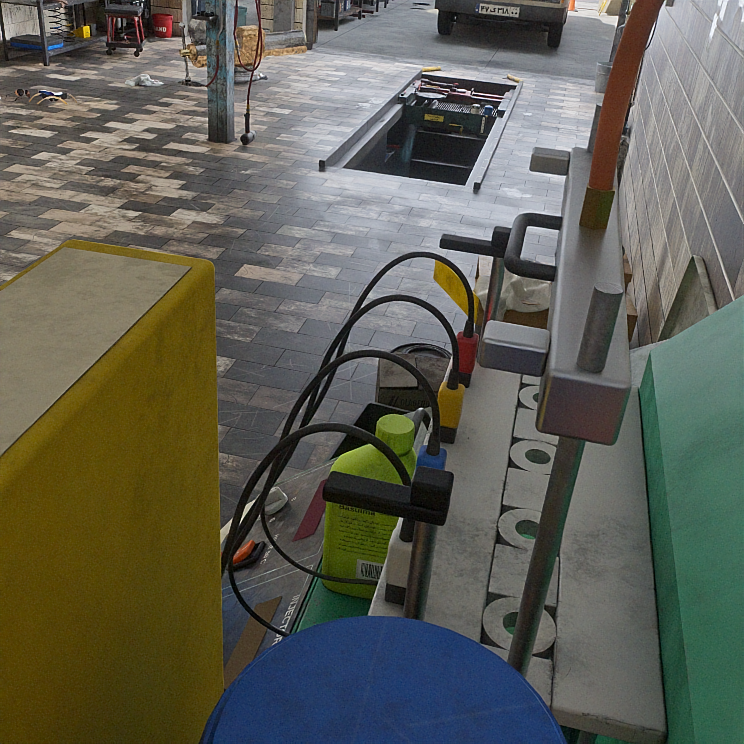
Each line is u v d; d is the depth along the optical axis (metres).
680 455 0.484
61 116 6.017
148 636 0.177
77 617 0.141
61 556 0.132
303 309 3.607
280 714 0.140
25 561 0.121
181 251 4.056
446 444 0.549
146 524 0.165
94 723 0.156
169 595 0.186
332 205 4.790
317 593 0.773
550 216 0.465
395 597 0.420
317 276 3.917
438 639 0.157
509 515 0.491
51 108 6.188
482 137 8.241
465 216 4.794
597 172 0.410
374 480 0.352
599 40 11.357
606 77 8.113
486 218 4.790
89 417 0.133
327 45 9.429
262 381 3.069
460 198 5.068
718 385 0.513
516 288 3.211
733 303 0.579
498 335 0.312
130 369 0.145
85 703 0.150
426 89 7.952
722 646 0.354
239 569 0.902
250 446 2.715
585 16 13.631
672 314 2.455
